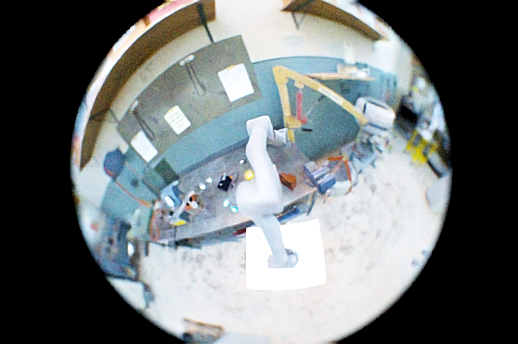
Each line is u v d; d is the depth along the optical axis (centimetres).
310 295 54.3
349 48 46.0
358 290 33.5
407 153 96.0
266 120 29.5
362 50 43.7
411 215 45.1
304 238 43.2
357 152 120.0
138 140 57.8
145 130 54.5
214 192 76.2
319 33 38.7
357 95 96.0
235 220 58.2
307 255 37.2
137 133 53.8
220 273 93.5
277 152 84.7
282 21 31.5
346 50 48.8
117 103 26.4
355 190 117.1
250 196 17.2
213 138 91.8
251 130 30.9
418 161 70.1
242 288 76.5
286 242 44.5
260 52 51.9
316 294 52.9
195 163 98.8
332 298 41.5
